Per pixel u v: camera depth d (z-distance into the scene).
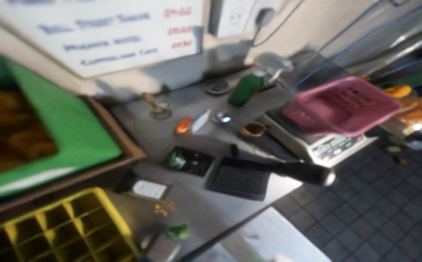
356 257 1.021
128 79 0.366
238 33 0.334
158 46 0.295
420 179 1.335
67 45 0.224
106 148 0.247
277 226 0.391
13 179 0.168
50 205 0.296
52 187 0.250
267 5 0.289
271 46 0.496
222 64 0.480
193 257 0.351
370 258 1.027
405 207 1.210
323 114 0.391
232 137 0.430
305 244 0.381
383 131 0.452
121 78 0.353
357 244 1.056
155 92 0.478
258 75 0.323
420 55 1.192
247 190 0.384
